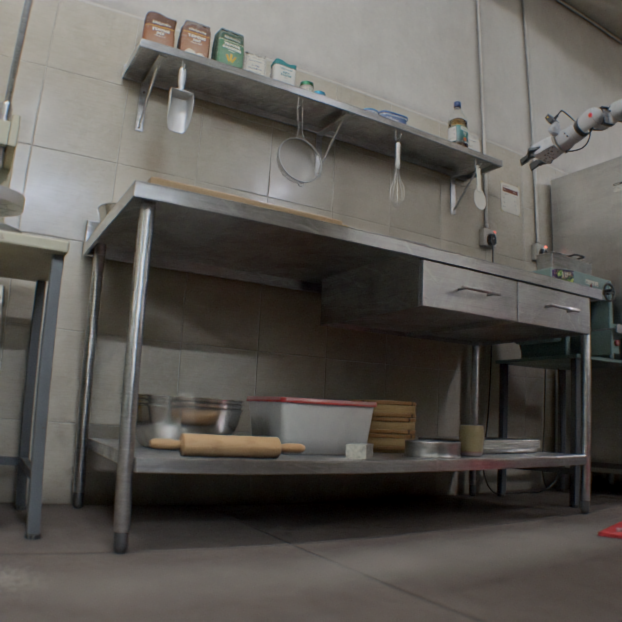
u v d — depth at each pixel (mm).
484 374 2888
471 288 1856
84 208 2020
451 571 1313
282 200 2429
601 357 2488
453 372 2784
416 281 1849
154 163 2169
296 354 2376
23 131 1938
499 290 1983
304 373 2384
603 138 3725
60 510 1757
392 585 1193
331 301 2261
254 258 2080
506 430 2718
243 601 1043
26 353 1870
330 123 2508
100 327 2004
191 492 2093
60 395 1909
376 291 2023
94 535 1470
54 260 1467
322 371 2427
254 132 2398
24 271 1692
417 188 2807
